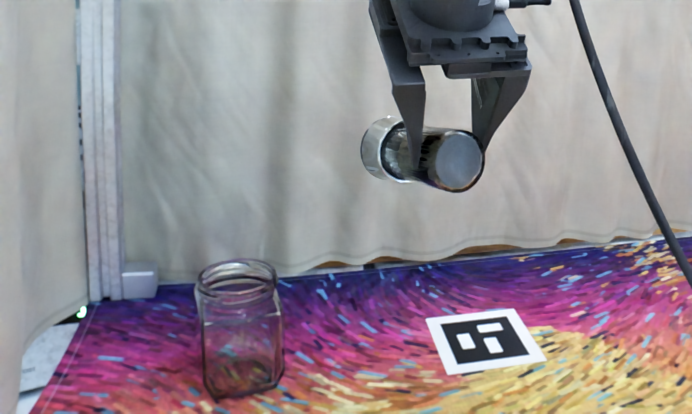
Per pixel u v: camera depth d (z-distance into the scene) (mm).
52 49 543
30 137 520
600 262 787
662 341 628
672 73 868
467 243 801
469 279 724
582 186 840
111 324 573
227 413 479
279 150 692
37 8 522
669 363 593
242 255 695
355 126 721
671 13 833
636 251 824
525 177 805
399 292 686
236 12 660
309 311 635
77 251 584
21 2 492
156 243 661
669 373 577
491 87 461
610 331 641
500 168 805
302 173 697
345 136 725
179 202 659
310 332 600
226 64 659
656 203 300
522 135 802
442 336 612
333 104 716
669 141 886
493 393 535
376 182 743
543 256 792
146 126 651
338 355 569
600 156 832
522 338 618
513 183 809
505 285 716
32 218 527
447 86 741
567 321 654
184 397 490
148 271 624
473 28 440
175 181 656
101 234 606
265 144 695
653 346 619
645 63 842
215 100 655
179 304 621
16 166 440
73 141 574
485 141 473
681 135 890
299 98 684
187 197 659
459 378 552
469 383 546
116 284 610
